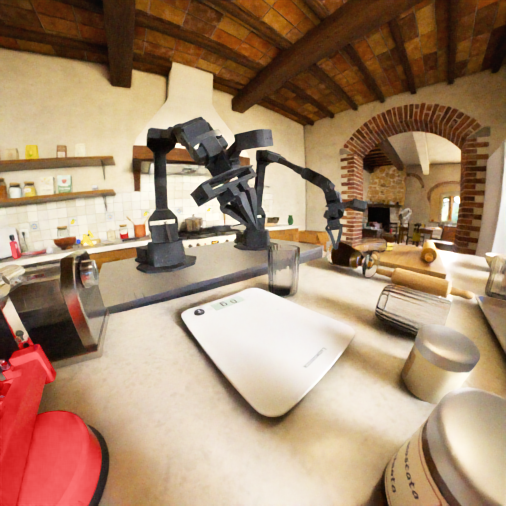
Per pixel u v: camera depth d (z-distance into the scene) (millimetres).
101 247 1120
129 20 628
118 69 1019
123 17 596
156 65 1248
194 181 2062
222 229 1874
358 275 454
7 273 84
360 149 2440
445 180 5583
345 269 511
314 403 130
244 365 163
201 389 147
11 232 862
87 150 1251
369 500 52
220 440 99
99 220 1478
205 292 381
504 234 837
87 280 173
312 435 100
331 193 500
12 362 76
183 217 2072
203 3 734
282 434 104
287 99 2200
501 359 111
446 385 91
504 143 708
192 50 1192
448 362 91
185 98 1507
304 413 121
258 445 96
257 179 743
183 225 2091
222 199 290
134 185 1602
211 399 137
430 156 5117
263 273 572
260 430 108
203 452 88
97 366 151
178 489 62
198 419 115
